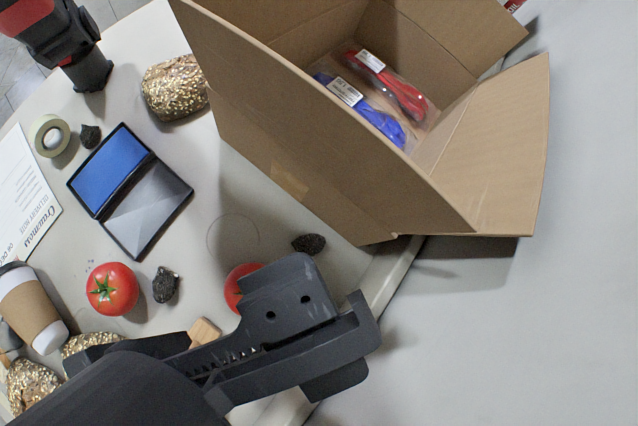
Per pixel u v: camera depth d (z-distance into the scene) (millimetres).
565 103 162
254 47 87
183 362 65
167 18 277
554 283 96
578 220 101
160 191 239
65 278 185
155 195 237
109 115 232
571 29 209
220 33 91
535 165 129
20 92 749
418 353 150
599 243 82
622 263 65
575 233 99
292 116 129
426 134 368
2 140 161
